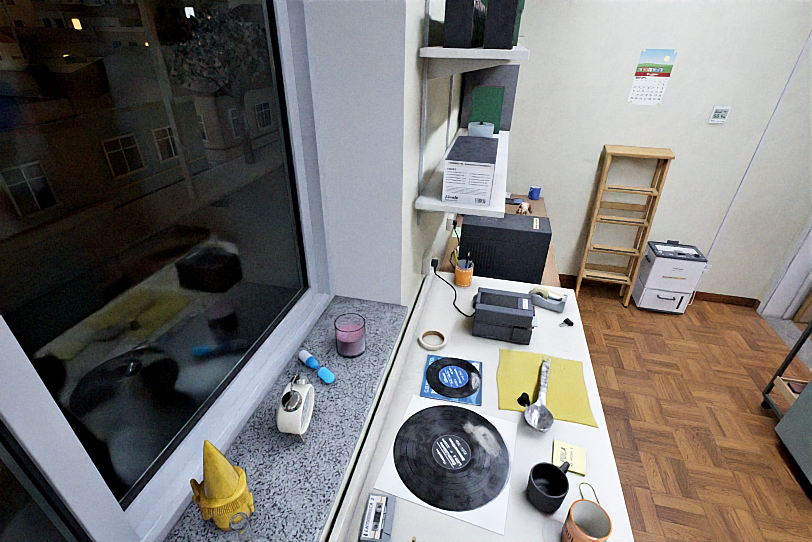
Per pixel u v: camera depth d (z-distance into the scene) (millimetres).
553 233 3275
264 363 984
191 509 700
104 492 537
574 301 1626
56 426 461
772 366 2604
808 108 2492
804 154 2614
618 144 2840
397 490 933
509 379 1245
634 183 2943
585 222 3169
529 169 3069
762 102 2531
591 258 3304
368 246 1168
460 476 964
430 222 1644
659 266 2903
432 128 1384
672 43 2491
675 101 2636
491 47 960
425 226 1527
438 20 1227
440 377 1240
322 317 1185
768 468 1977
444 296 1641
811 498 1851
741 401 2345
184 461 741
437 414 1122
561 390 1210
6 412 409
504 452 1022
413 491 930
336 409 894
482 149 1233
